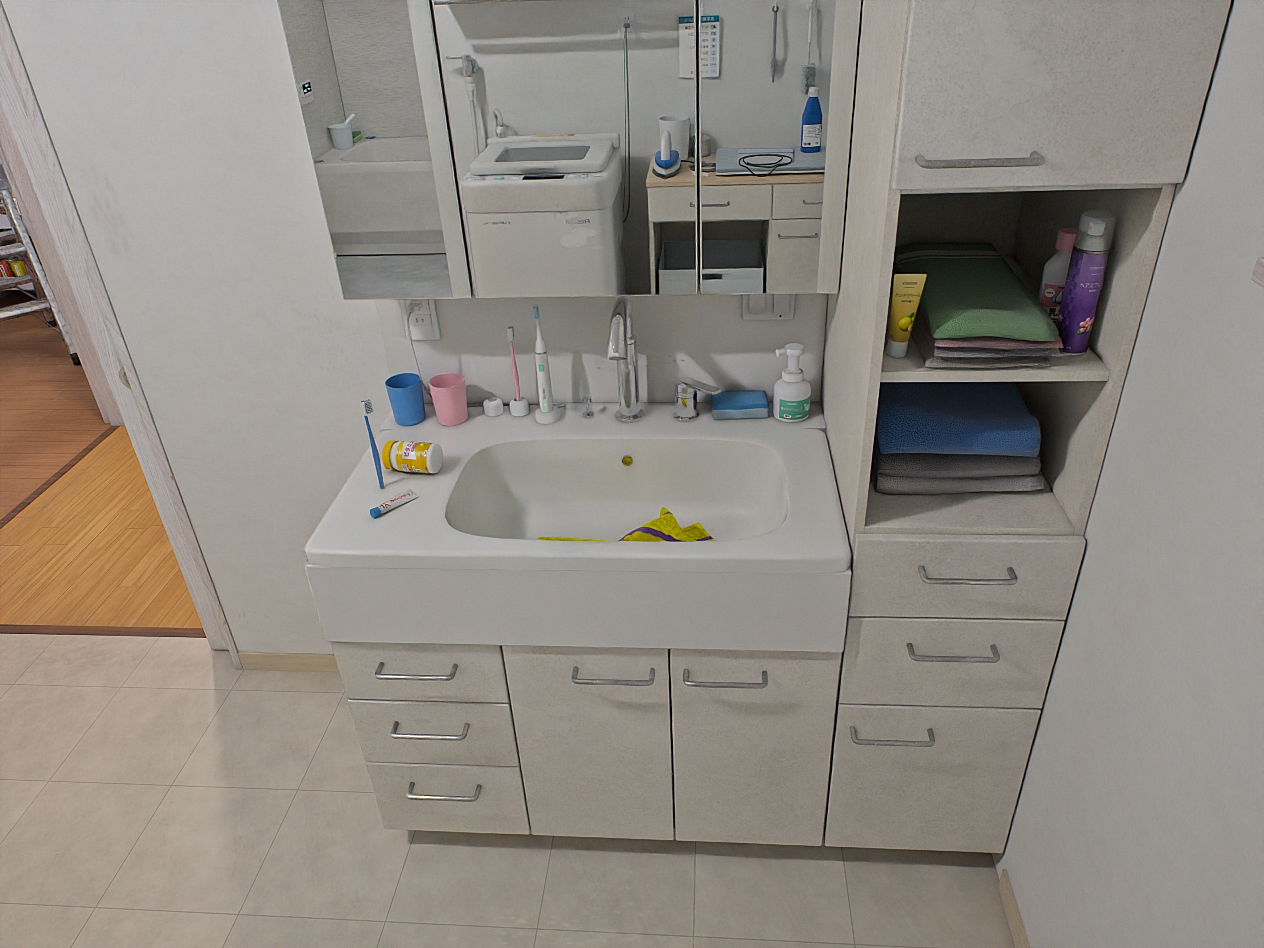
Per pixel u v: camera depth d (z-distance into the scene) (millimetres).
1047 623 1461
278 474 2077
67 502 3179
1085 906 1385
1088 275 1243
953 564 1414
